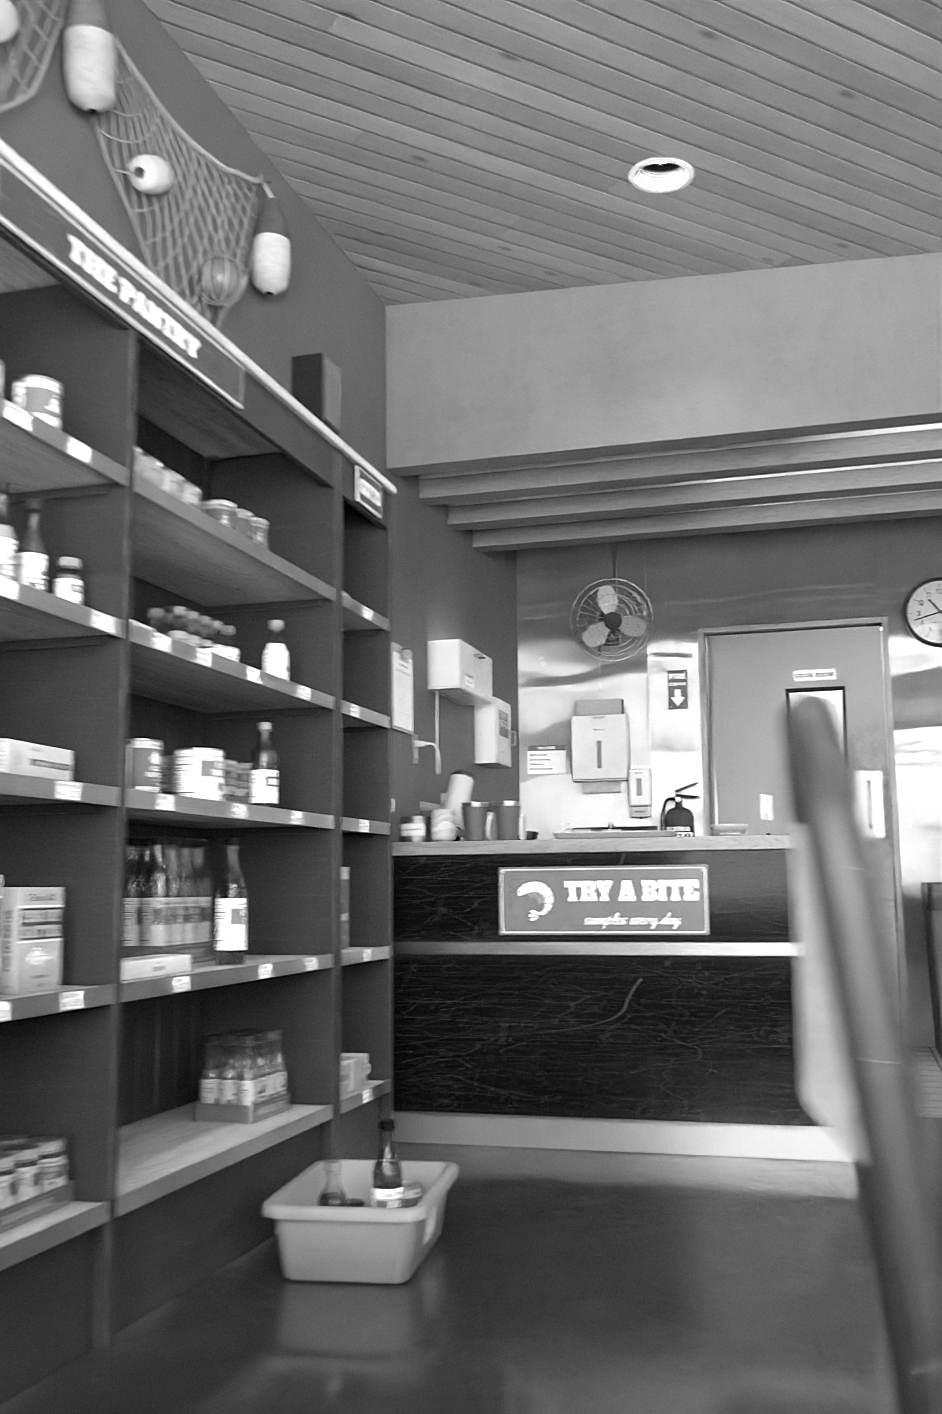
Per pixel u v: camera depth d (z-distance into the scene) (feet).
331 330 14.487
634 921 12.363
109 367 7.868
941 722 20.337
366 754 12.092
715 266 15.042
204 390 8.836
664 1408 6.260
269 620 11.017
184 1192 8.203
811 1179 11.064
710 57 11.218
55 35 9.278
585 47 11.129
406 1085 12.770
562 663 22.103
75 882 7.504
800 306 14.908
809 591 21.133
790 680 21.183
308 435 10.510
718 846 12.175
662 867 12.354
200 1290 8.176
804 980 1.831
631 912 12.381
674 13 10.660
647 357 15.327
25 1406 6.364
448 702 18.222
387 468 16.064
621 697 21.756
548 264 15.106
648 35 10.947
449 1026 12.726
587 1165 11.708
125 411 7.800
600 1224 9.667
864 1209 2.457
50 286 8.057
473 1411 6.248
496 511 18.395
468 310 16.021
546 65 11.391
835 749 1.495
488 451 15.724
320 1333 7.364
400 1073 12.801
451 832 13.365
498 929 12.712
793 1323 7.450
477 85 11.708
